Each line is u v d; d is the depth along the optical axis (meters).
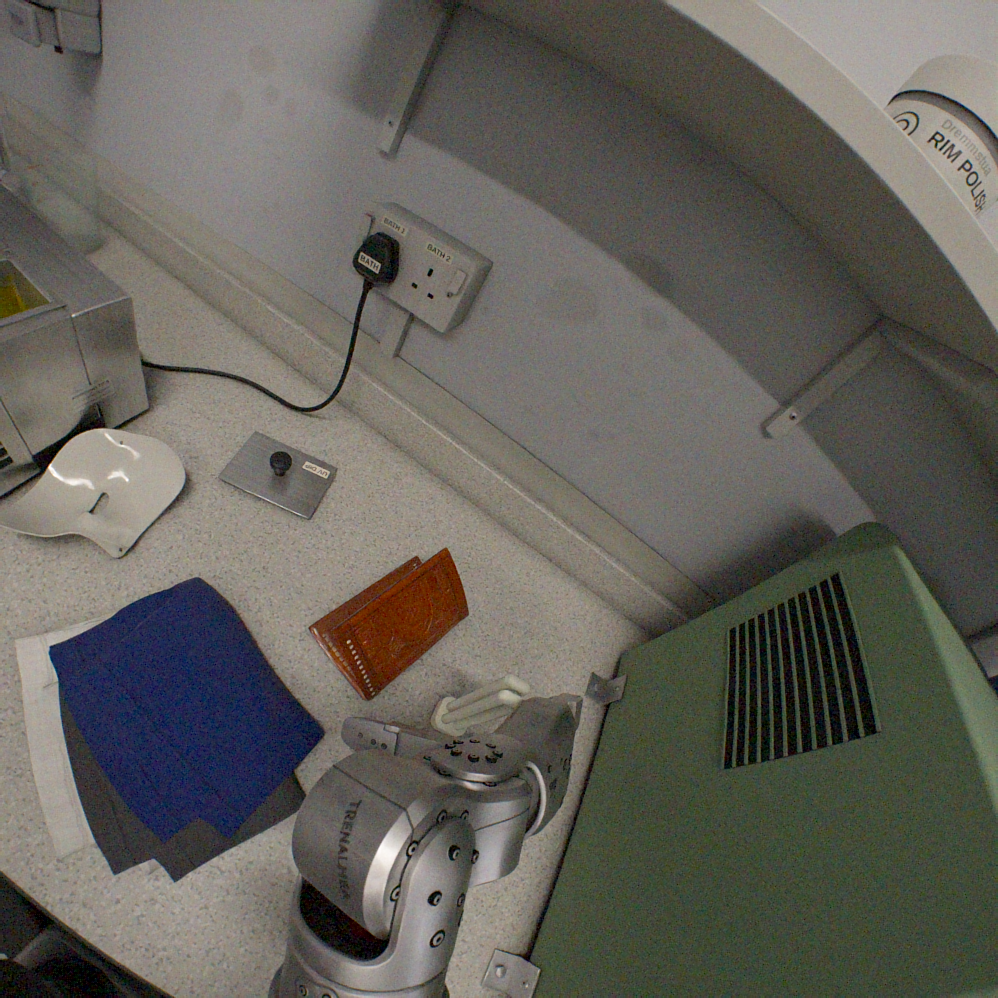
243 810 0.236
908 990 0.085
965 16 0.118
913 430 0.303
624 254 0.331
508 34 0.234
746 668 0.319
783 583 0.345
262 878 0.225
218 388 0.461
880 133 0.098
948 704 0.151
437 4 0.211
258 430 0.462
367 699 0.349
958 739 0.136
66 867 0.158
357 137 0.331
